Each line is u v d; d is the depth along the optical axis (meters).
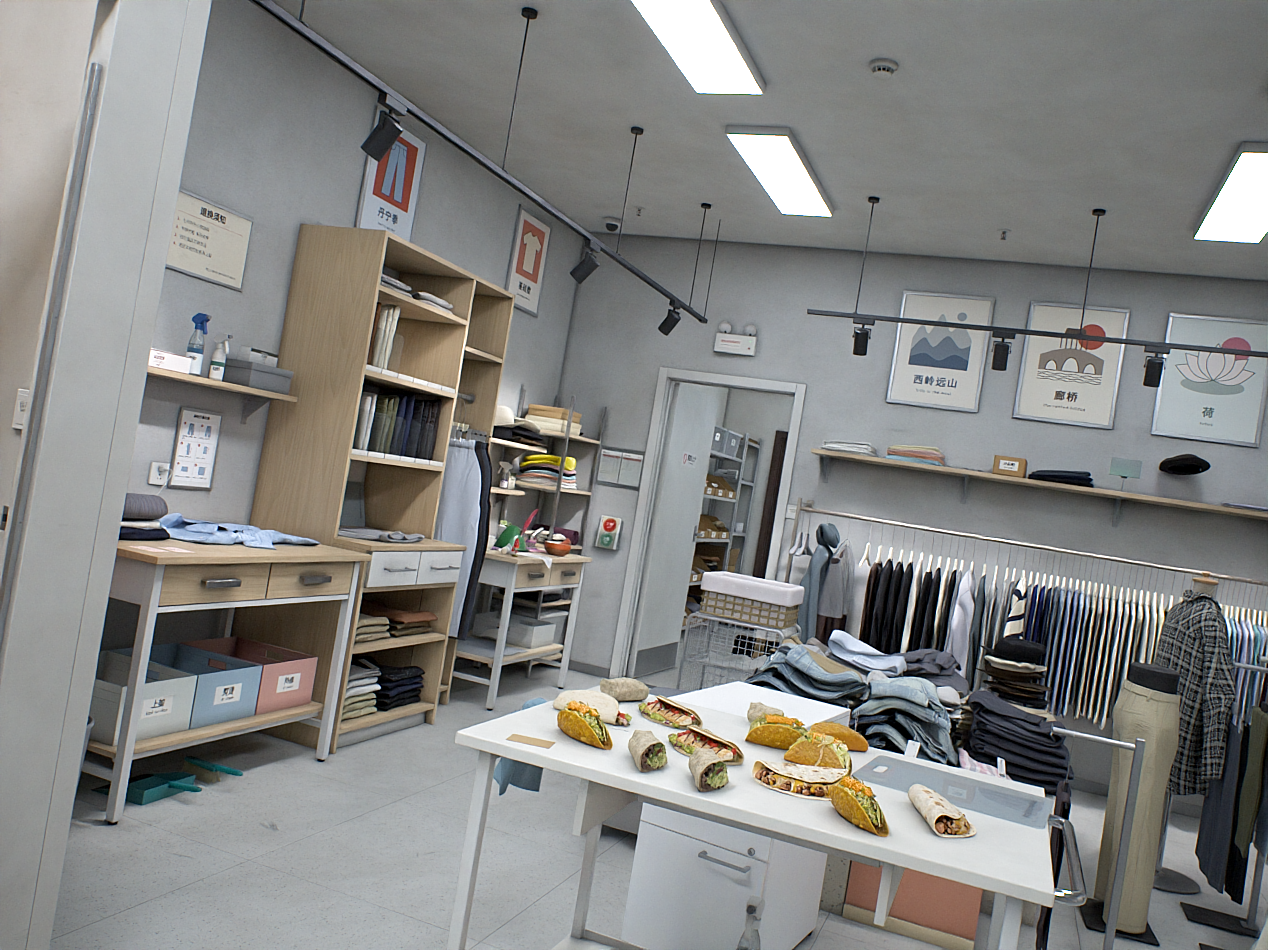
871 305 6.485
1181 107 3.784
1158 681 3.713
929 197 5.272
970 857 1.586
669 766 1.830
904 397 6.367
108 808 3.191
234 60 4.042
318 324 4.453
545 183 6.172
